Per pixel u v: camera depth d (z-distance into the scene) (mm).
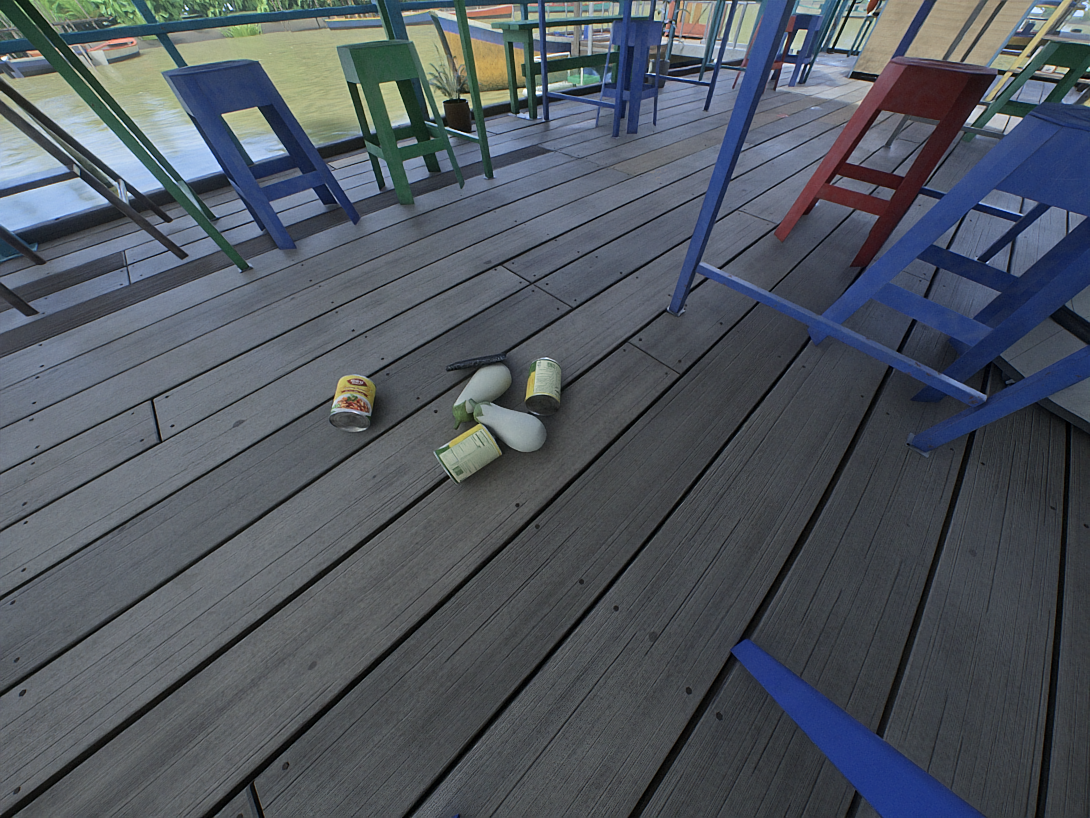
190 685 405
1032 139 412
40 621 443
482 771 360
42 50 566
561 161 1545
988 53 2513
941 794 148
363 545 527
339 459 602
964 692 389
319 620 452
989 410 481
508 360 750
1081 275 438
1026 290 608
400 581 483
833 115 2179
